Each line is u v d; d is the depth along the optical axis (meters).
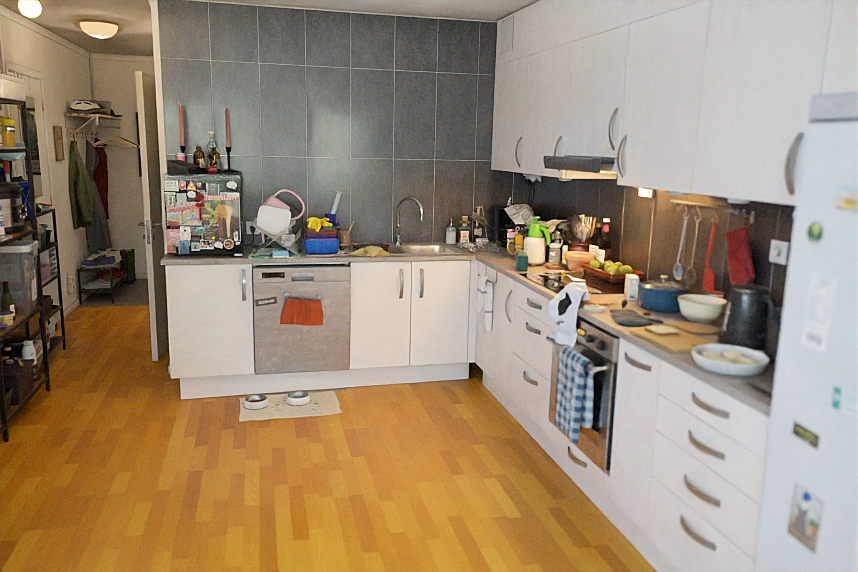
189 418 4.148
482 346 4.632
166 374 4.909
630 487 2.817
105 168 7.672
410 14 4.817
